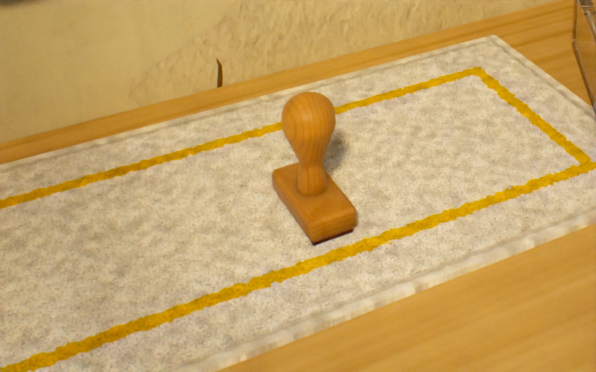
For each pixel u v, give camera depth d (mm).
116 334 499
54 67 670
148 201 601
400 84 730
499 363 485
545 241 568
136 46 694
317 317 509
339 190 579
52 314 512
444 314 517
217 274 540
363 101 707
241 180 620
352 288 529
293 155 645
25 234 572
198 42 717
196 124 681
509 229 574
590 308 520
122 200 602
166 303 519
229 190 610
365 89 723
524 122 680
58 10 659
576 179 619
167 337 497
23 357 485
